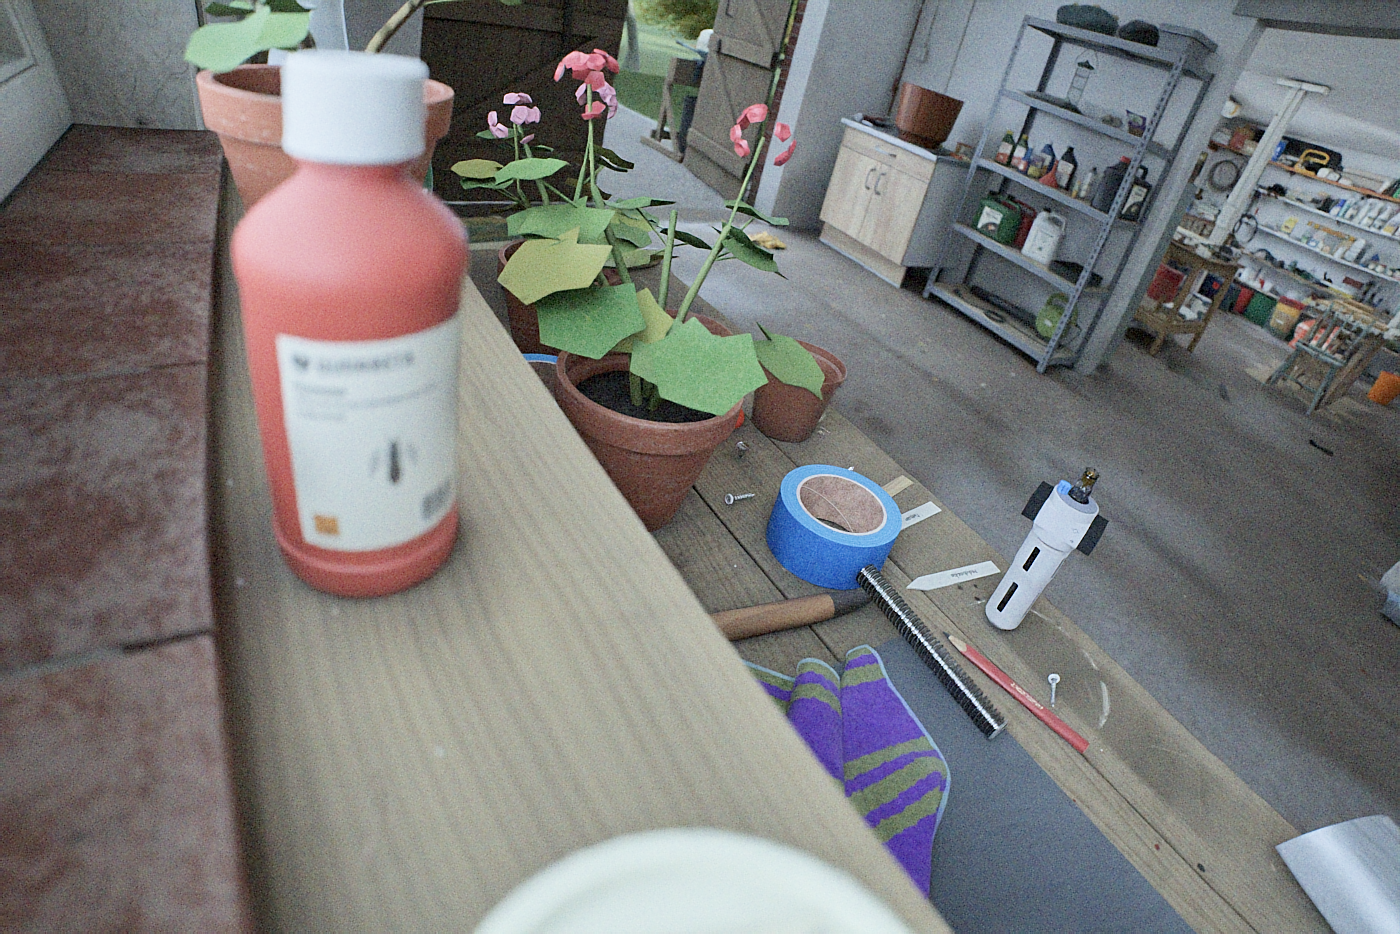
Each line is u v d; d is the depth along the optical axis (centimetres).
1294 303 670.6
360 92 13.7
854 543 56.1
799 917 10.3
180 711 13.7
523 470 27.7
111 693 13.6
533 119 57.5
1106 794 46.0
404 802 15.8
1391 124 465.6
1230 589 233.0
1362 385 625.4
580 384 57.1
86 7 43.1
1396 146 552.1
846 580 58.1
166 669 14.4
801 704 44.8
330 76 13.3
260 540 21.3
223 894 11.2
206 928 10.7
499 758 17.5
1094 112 344.7
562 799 17.0
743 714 20.6
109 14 43.8
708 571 57.1
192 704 14.0
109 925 10.4
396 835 15.1
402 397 17.4
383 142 14.7
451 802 16.2
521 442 29.1
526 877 15.1
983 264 426.9
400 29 284.9
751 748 19.6
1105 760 48.6
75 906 10.5
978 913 36.9
